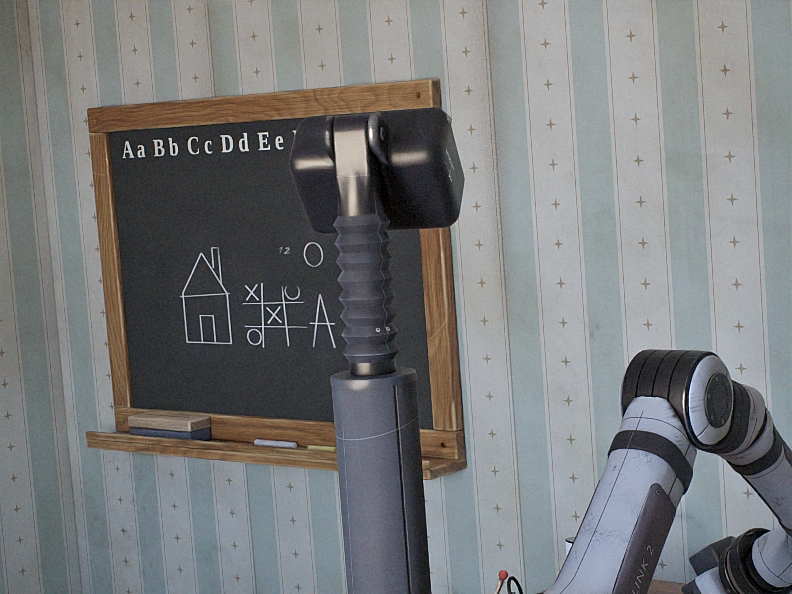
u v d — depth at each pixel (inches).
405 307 88.45
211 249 96.43
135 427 99.16
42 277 105.27
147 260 99.78
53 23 103.01
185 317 98.36
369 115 43.20
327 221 45.62
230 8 94.07
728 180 76.88
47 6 103.15
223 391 97.27
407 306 88.36
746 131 76.05
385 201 44.94
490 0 83.53
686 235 78.51
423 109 44.64
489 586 87.94
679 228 78.69
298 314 93.06
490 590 87.93
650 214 79.53
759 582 64.36
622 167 80.14
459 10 84.73
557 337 83.52
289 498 95.82
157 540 102.91
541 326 84.02
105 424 104.51
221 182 95.39
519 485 86.00
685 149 78.01
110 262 101.27
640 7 78.54
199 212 96.72
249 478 97.54
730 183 76.83
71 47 102.29
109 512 105.27
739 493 78.45
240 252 95.15
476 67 84.52
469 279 86.35
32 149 104.63
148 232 99.45
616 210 80.62
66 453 106.76
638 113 79.27
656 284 79.78
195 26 95.85
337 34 89.66
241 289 95.44
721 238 77.44
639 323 80.60
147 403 101.26
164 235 98.67
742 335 77.38
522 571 86.53
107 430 104.46
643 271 80.13
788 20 74.20
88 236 103.39
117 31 99.72
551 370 83.97
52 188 104.87
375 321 43.43
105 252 101.43
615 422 82.07
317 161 44.30
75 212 103.85
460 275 86.67
